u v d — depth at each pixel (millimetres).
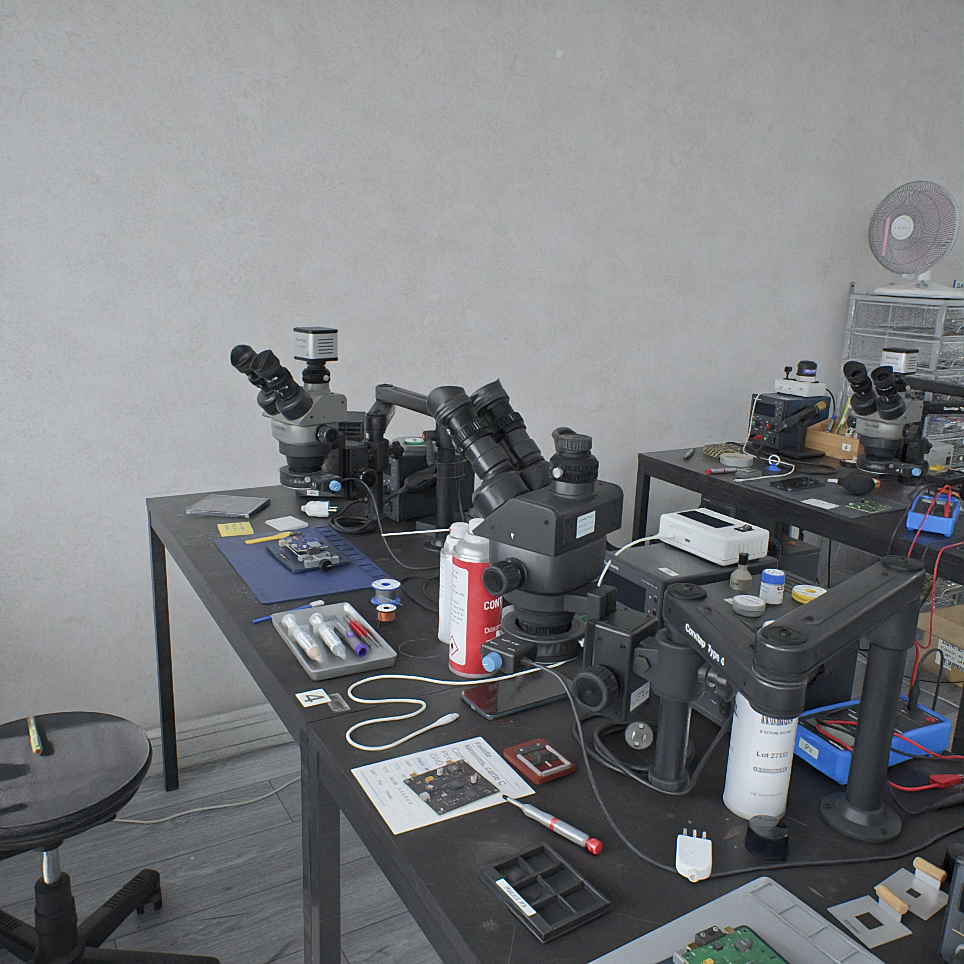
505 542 902
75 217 1892
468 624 1195
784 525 3014
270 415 1585
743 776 922
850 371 2009
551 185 2451
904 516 1921
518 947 746
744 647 739
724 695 835
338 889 1128
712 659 762
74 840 1980
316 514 1899
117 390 2015
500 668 913
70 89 1832
